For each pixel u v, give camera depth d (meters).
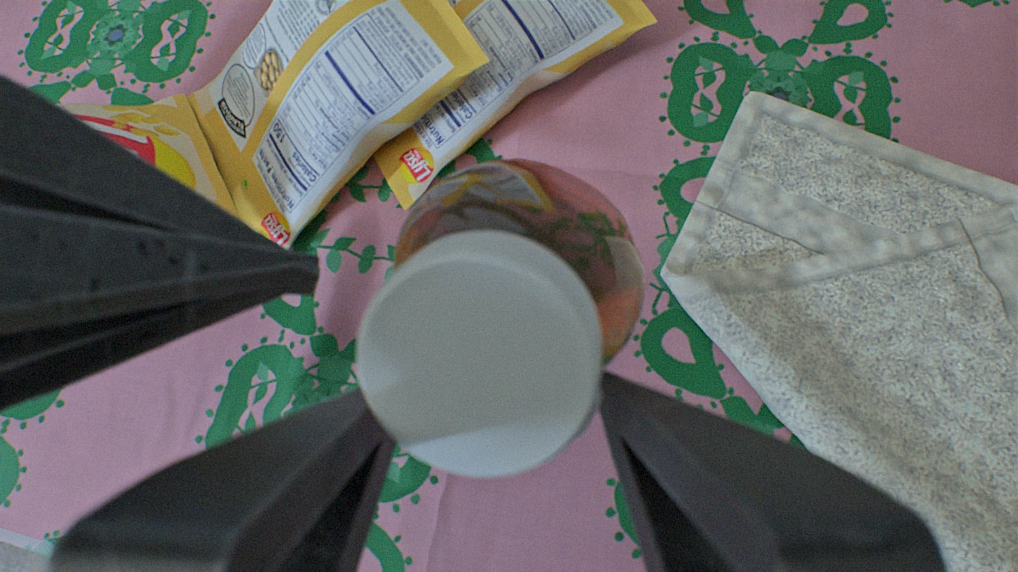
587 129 0.324
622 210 0.309
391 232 0.318
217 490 0.079
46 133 0.105
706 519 0.087
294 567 0.106
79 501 0.292
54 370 0.117
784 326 0.271
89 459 0.298
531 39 0.295
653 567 0.111
